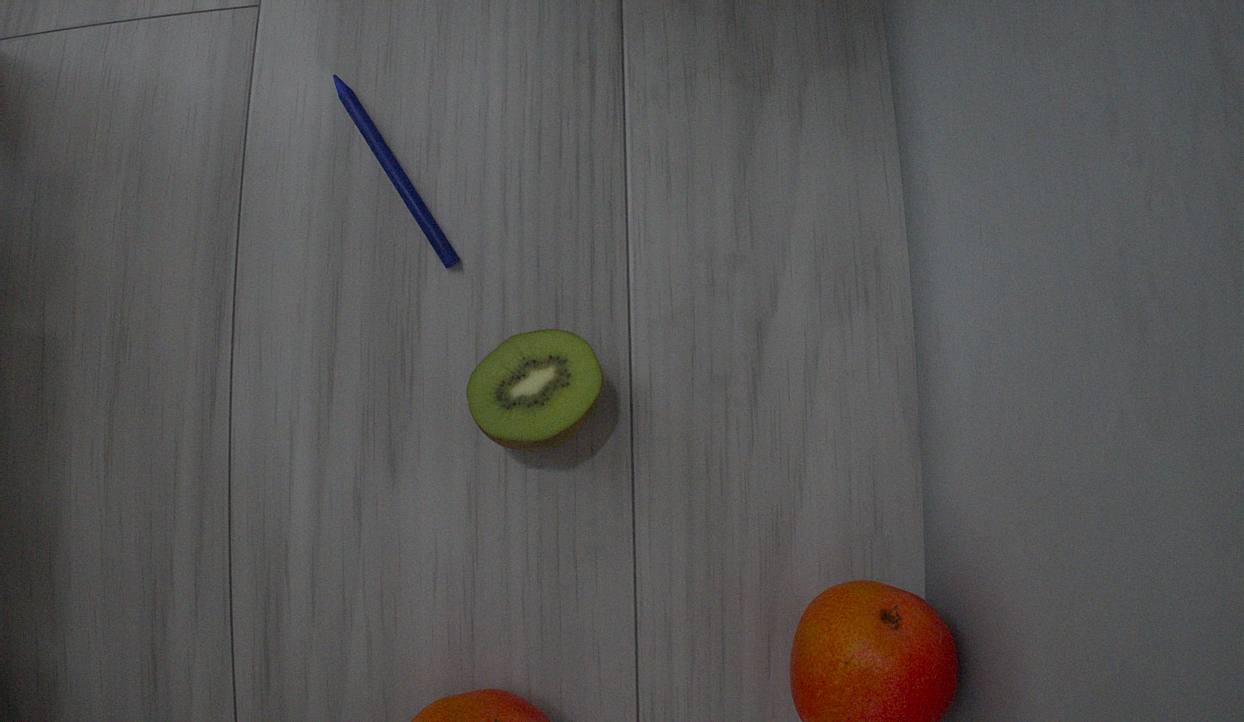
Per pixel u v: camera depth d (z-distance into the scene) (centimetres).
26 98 40.9
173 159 40.6
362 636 38.0
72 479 38.5
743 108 41.3
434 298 39.9
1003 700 29.9
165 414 39.0
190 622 37.8
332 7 41.7
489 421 35.2
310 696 37.6
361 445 39.0
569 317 39.9
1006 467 30.4
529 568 38.5
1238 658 17.3
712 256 40.4
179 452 38.8
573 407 35.3
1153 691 20.6
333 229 40.3
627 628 38.2
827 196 40.9
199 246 40.1
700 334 39.9
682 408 39.5
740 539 38.8
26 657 37.4
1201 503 19.1
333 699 37.6
